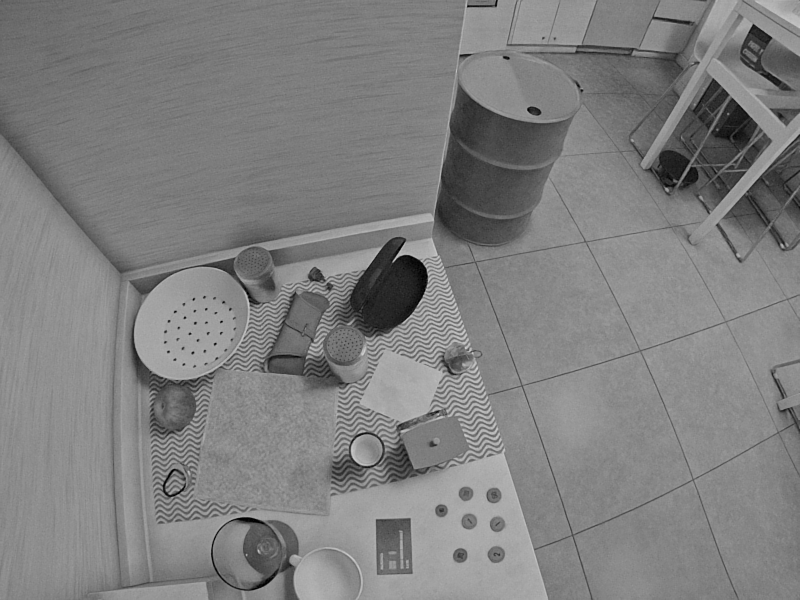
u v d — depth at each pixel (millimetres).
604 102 2606
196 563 552
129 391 645
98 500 495
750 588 1225
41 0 314
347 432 668
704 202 2172
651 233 2044
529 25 2611
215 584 461
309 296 773
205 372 647
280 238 769
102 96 425
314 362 724
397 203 767
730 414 1573
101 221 599
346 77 513
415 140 642
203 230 693
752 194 2286
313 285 798
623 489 1429
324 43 462
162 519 579
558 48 2871
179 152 540
